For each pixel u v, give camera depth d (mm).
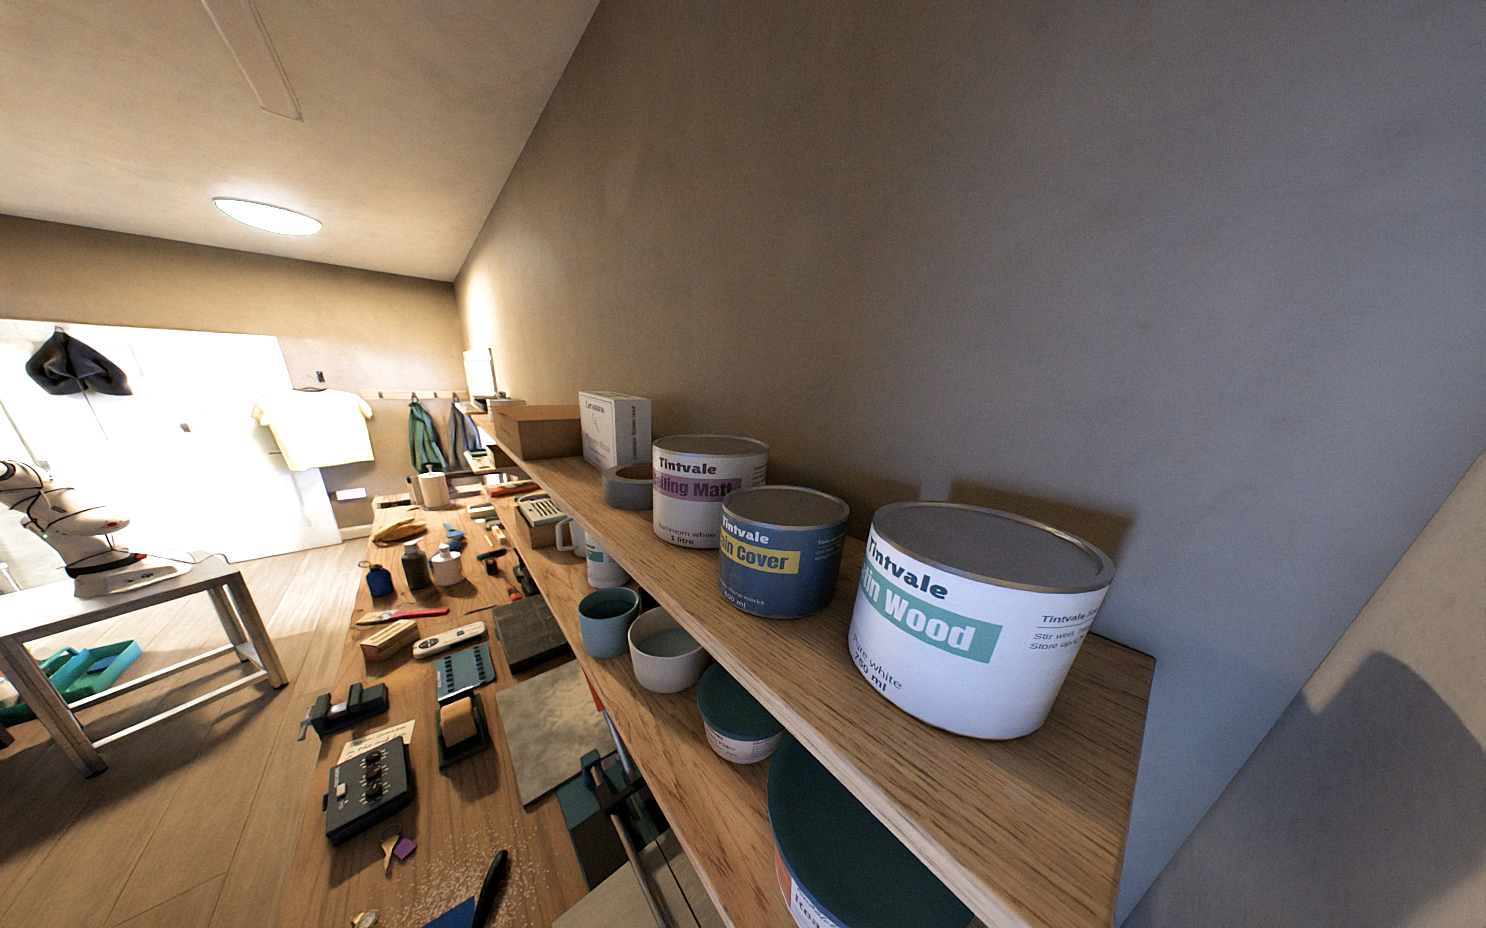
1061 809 155
